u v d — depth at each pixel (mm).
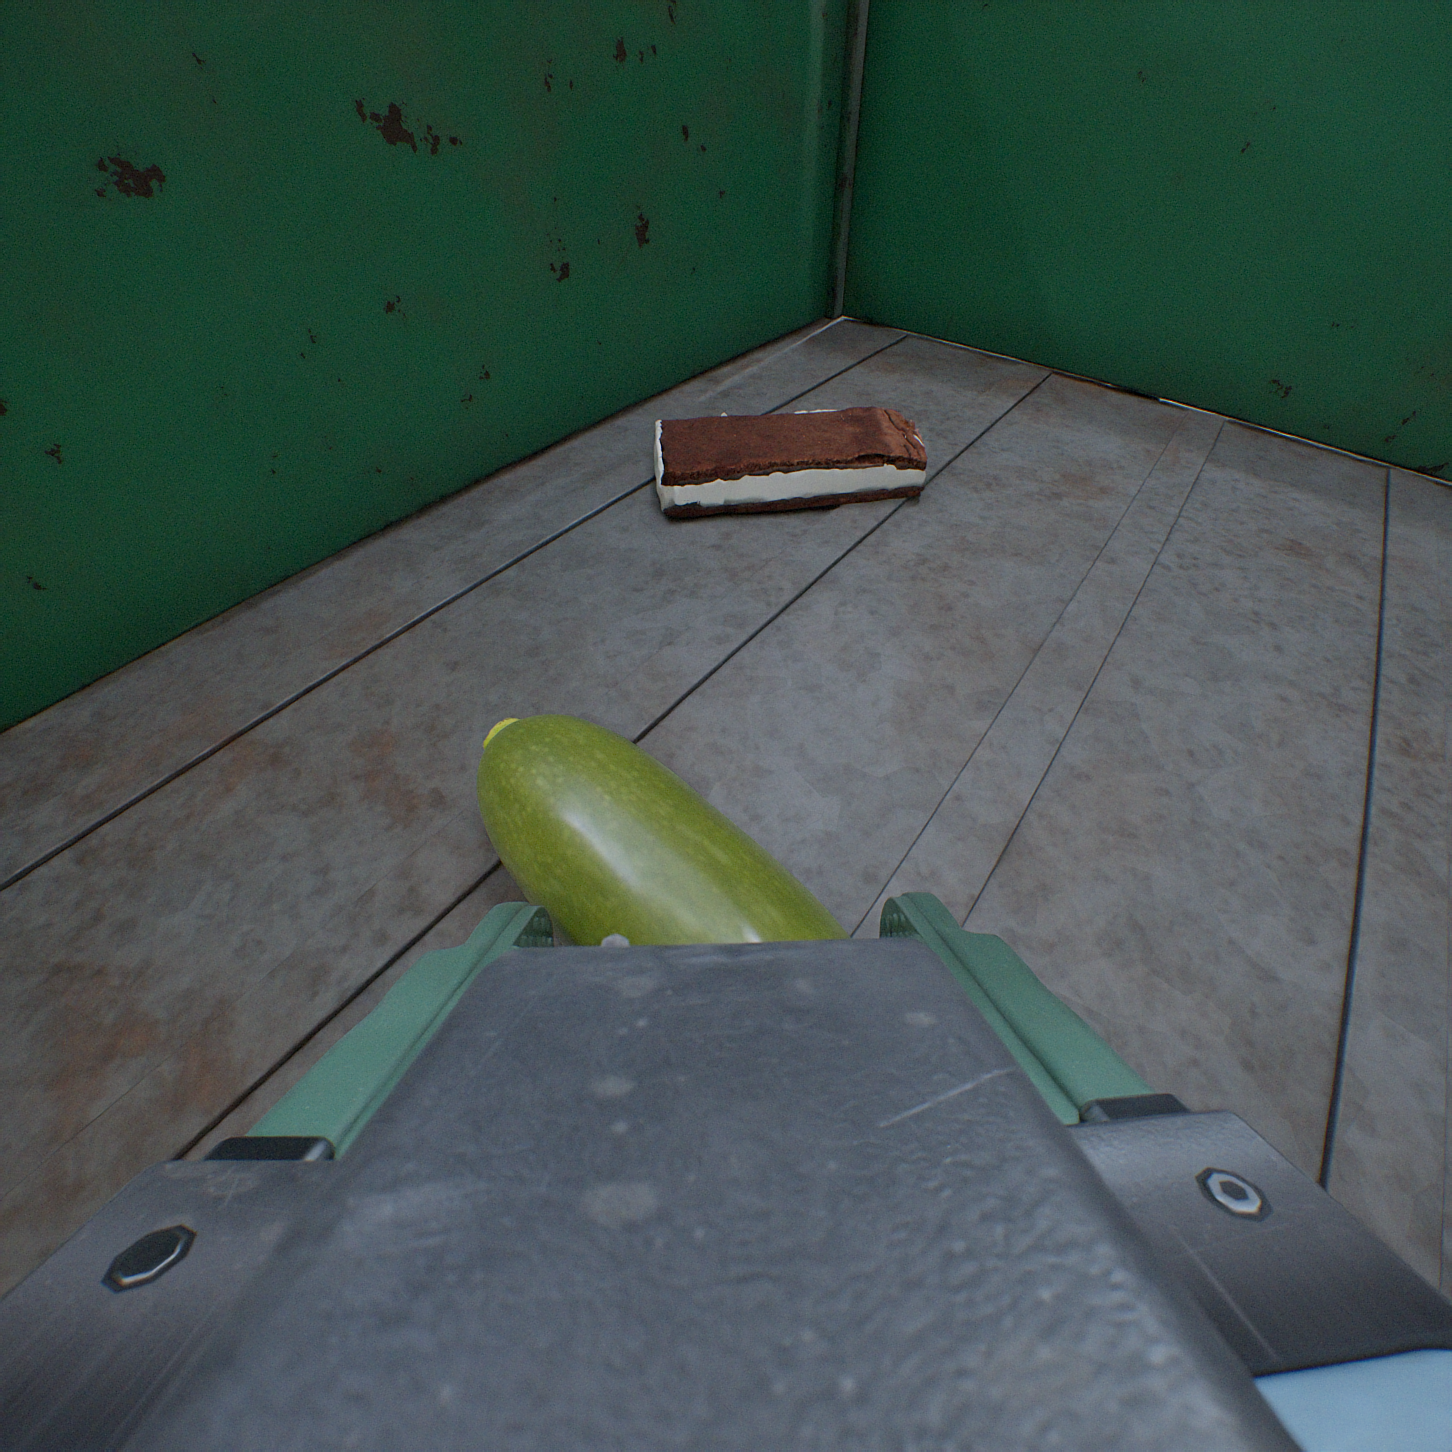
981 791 193
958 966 98
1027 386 404
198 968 158
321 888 174
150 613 227
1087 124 329
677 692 220
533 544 280
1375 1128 132
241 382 216
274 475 240
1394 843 180
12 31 140
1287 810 191
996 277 408
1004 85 340
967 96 353
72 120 155
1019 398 390
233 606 250
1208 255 334
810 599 259
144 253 180
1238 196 311
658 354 373
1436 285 286
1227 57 281
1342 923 167
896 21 349
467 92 227
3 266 158
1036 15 312
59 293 169
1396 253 288
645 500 310
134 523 210
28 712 209
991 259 403
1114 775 201
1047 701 218
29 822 183
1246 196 309
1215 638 245
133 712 218
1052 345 414
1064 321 400
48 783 196
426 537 290
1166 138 314
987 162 369
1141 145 321
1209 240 330
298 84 188
